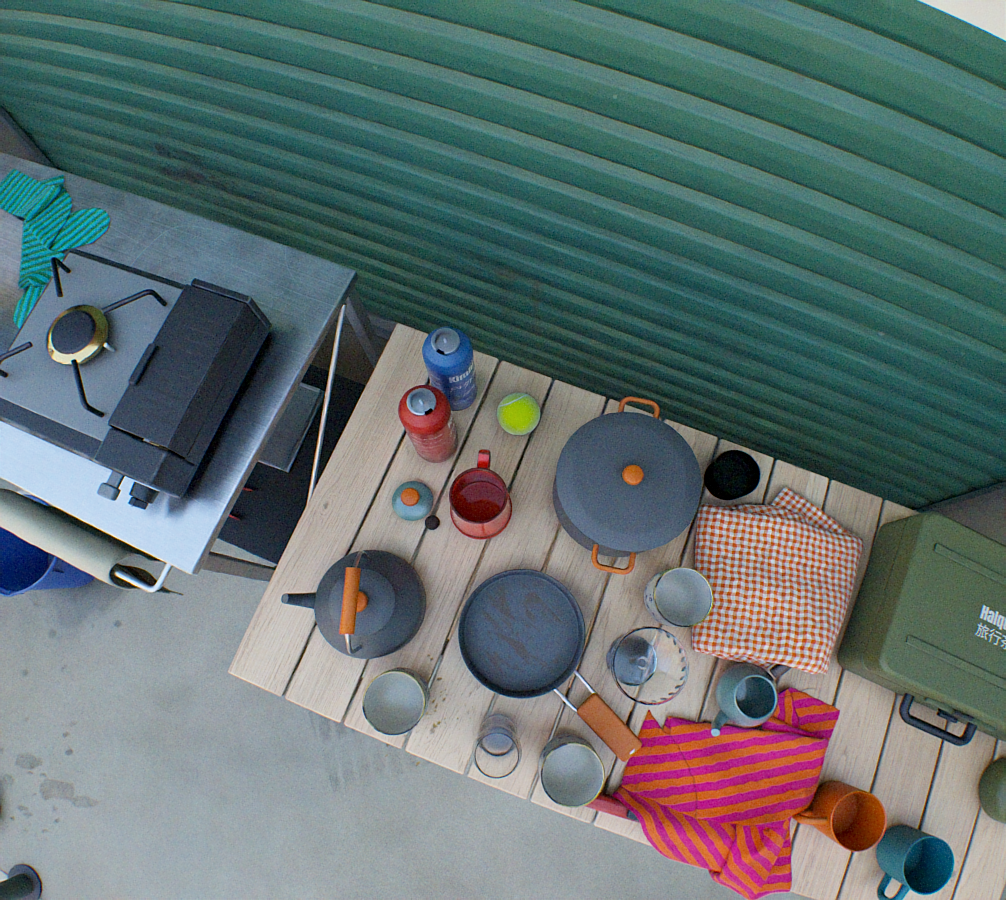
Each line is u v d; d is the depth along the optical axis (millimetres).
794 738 817
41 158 1502
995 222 677
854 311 927
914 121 614
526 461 953
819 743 811
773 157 729
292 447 1338
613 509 813
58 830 1387
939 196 683
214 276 924
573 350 1450
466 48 753
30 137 1447
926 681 754
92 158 1436
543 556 913
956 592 786
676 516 813
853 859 798
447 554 911
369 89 899
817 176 727
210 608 1555
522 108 817
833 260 849
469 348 822
